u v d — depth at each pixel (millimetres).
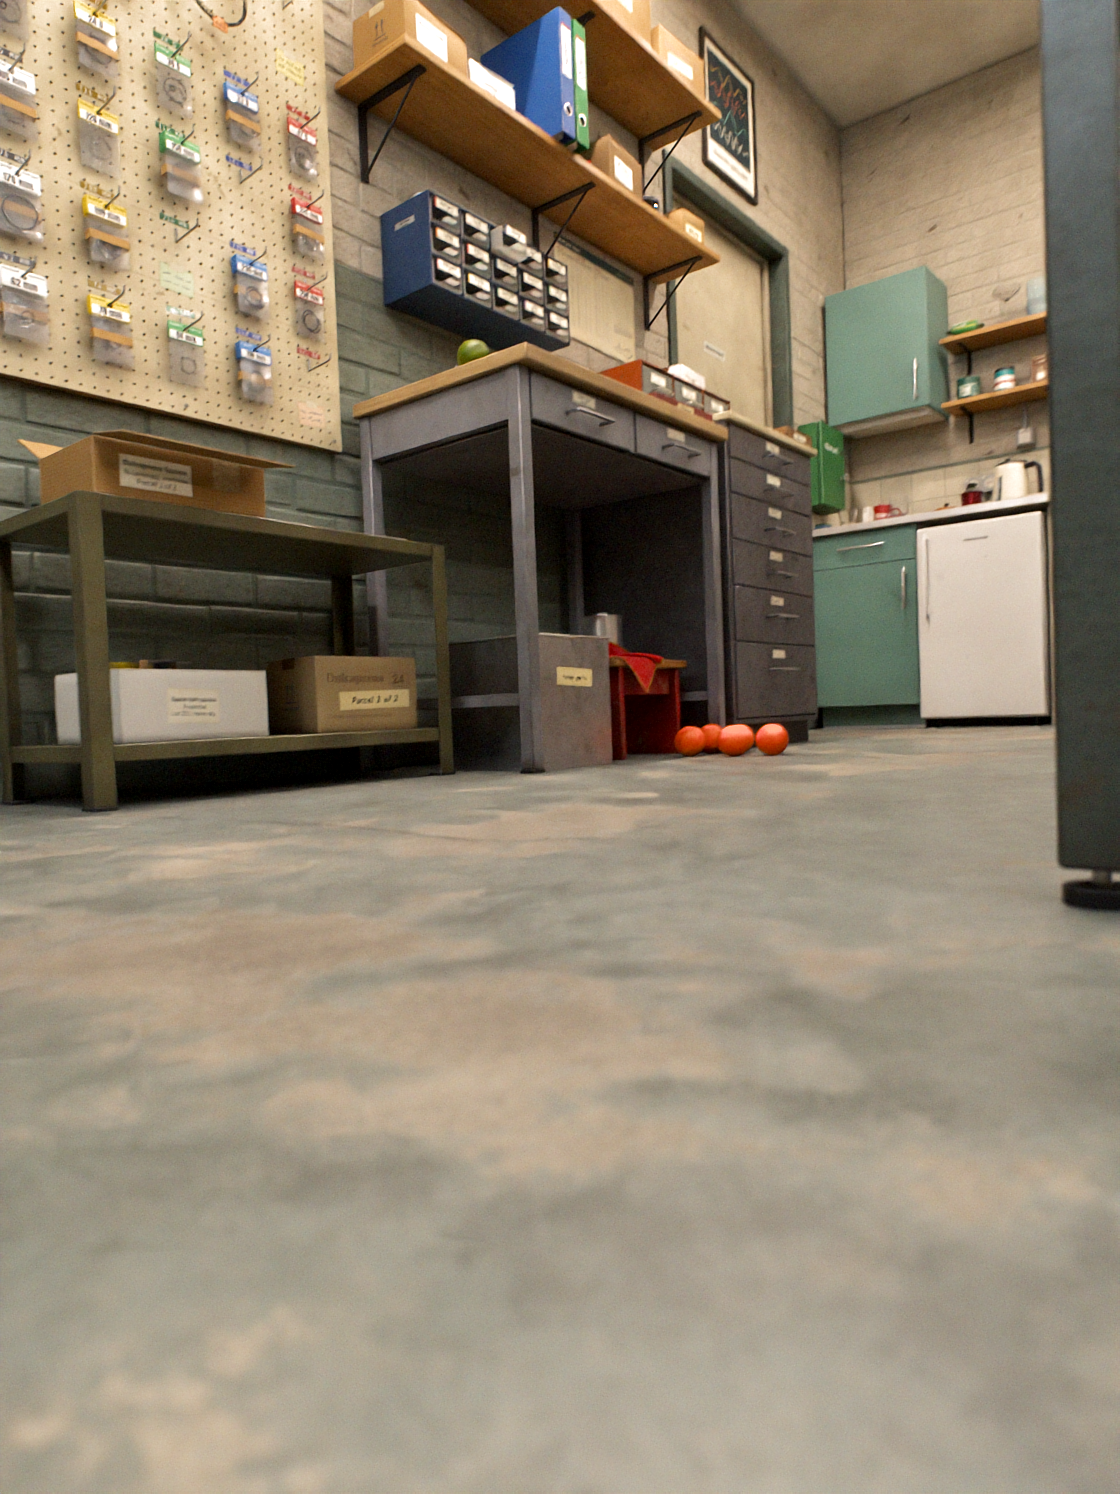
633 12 2742
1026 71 4038
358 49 2168
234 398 1962
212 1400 173
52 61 1681
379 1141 277
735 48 3741
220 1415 169
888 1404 166
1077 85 519
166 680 1558
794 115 4162
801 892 617
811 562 2947
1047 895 579
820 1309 192
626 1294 200
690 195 3531
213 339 1925
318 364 2128
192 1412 170
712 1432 161
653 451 2264
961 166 4224
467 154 2463
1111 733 525
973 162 4190
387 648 2216
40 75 1665
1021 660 3621
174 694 1569
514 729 2024
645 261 3093
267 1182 254
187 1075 334
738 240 3875
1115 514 518
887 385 4181
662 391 2790
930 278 4105
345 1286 206
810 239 4281
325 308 2144
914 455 4419
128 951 523
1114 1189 234
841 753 2227
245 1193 249
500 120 2326
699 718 2624
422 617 2411
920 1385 170
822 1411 165
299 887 705
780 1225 224
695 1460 155
